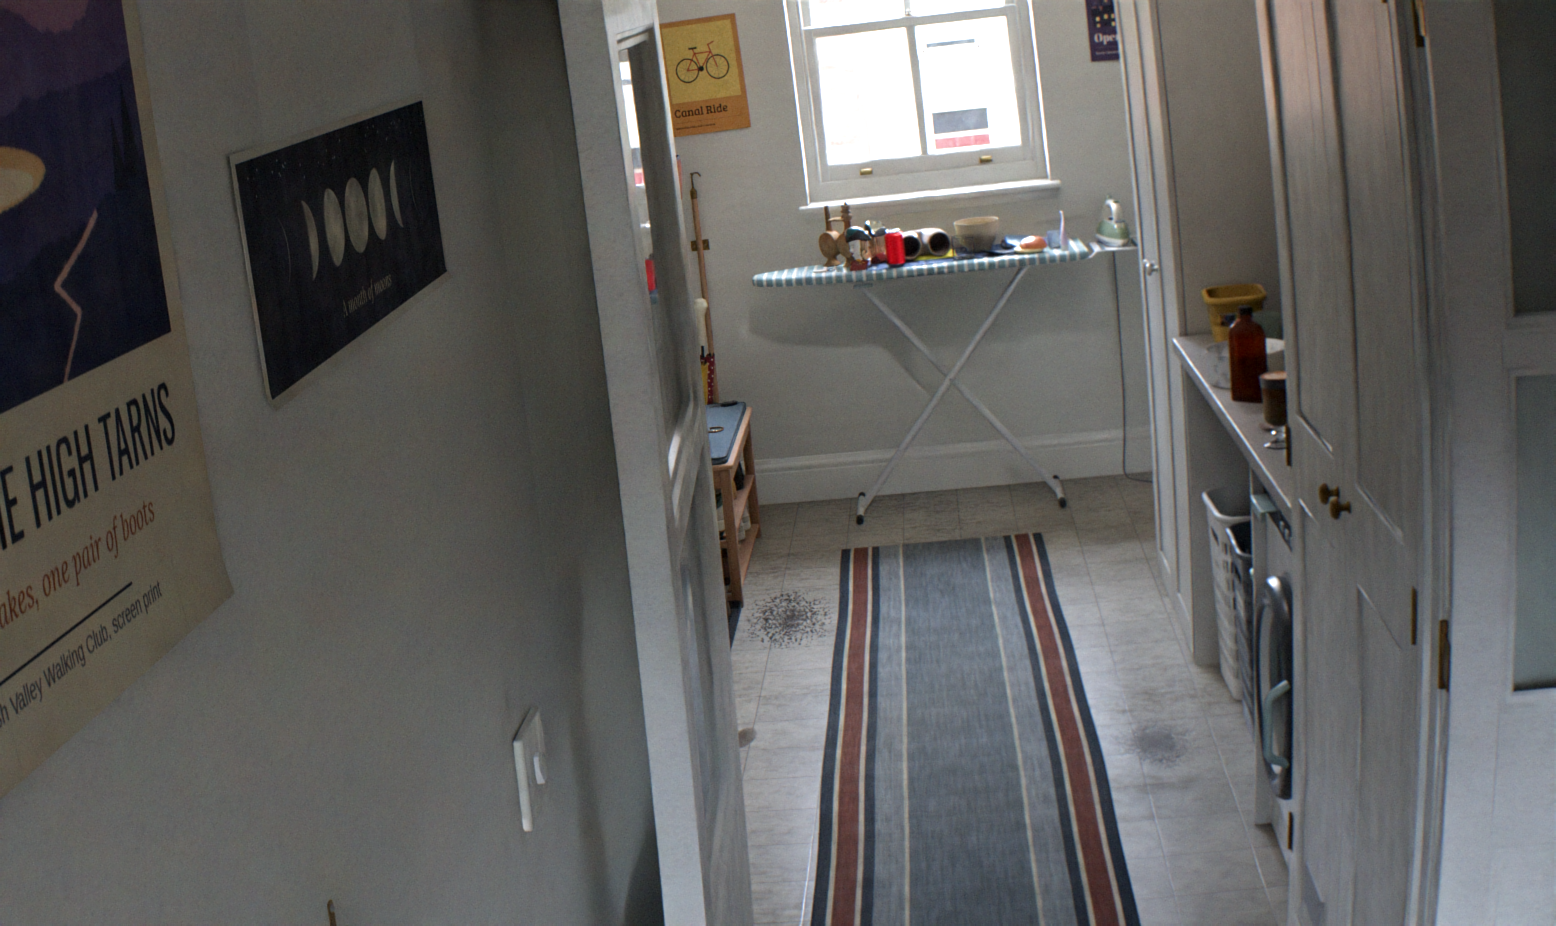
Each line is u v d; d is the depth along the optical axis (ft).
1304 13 8.972
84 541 2.955
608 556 7.309
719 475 20.142
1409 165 7.103
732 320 23.970
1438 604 7.261
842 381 23.705
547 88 6.992
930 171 23.249
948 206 22.880
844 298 23.505
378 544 4.454
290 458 3.924
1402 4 6.990
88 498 2.983
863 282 22.257
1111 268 22.456
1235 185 15.582
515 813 5.521
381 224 4.688
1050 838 13.646
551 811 5.985
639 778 7.596
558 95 7.191
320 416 4.133
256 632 3.649
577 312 7.132
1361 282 8.481
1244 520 14.901
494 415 5.688
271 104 4.013
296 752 3.799
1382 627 8.474
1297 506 10.532
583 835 6.439
